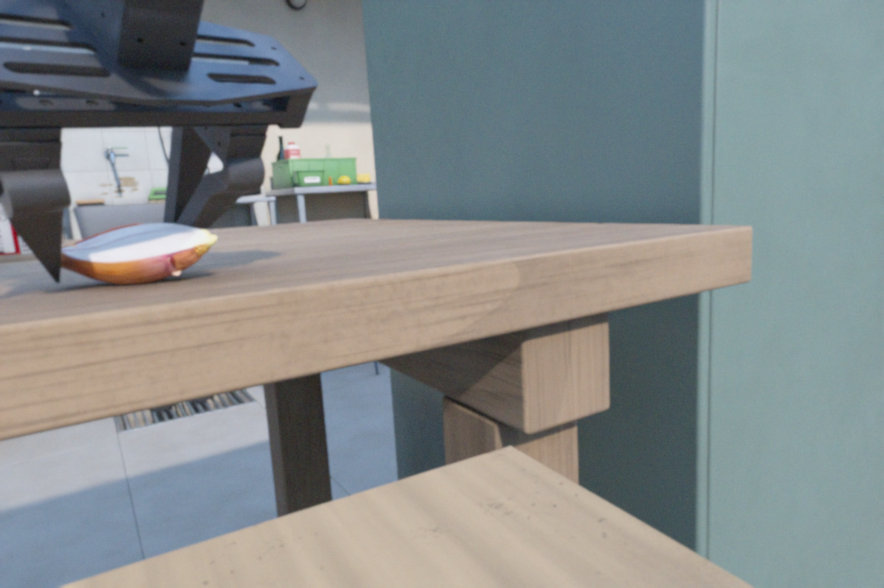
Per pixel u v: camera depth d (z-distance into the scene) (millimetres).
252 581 141
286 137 3614
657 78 512
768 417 578
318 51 3657
